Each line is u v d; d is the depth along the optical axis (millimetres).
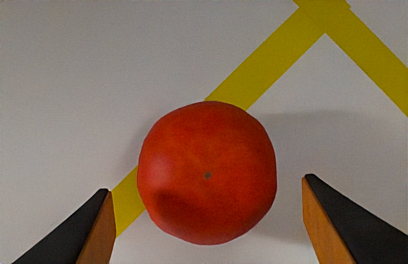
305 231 309
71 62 312
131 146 310
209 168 260
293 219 309
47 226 307
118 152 310
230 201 260
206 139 261
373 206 310
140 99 311
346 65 314
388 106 313
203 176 260
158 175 262
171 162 261
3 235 307
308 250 308
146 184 266
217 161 261
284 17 315
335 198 217
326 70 314
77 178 309
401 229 309
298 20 315
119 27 313
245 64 313
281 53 313
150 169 264
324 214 206
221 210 260
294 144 311
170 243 308
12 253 306
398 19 316
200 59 313
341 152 311
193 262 307
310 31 314
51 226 307
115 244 307
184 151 261
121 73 312
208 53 313
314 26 315
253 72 313
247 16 315
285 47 314
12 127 310
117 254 307
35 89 311
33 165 309
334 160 311
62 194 308
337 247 184
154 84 312
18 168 309
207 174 260
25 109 310
